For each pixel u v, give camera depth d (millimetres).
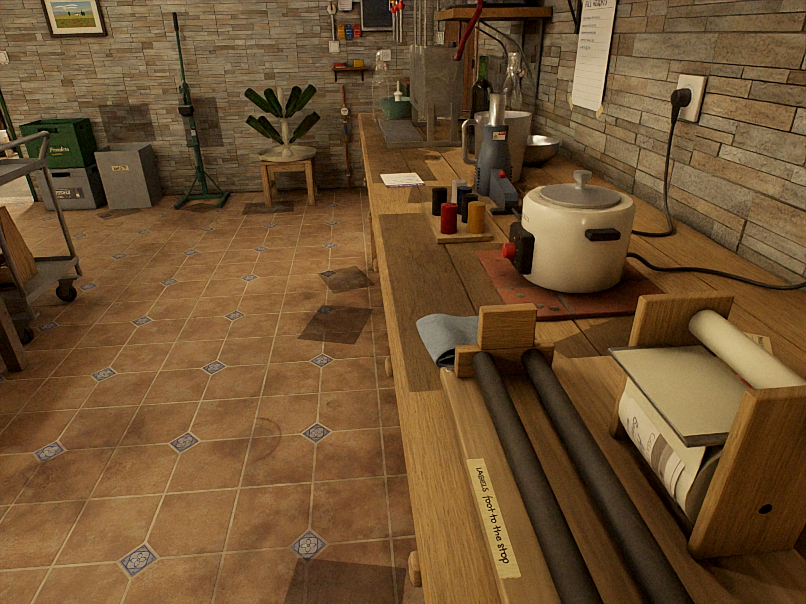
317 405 1915
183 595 1263
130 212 4101
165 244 3443
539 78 1888
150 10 3874
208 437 1768
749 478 336
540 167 1543
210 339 2345
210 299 2704
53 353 2260
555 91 1745
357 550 1370
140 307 2637
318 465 1645
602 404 534
